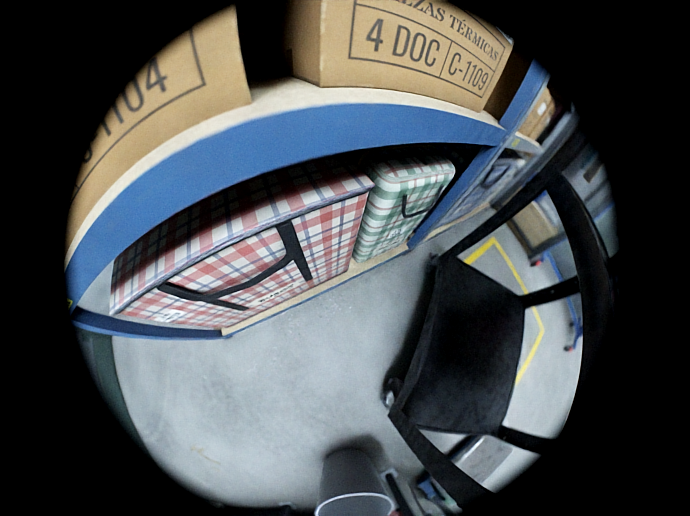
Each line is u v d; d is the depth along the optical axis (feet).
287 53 0.444
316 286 2.067
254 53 0.616
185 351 1.677
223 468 0.937
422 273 2.512
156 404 1.134
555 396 1.310
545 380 1.603
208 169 0.293
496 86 0.607
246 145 0.301
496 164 1.361
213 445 1.117
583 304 0.244
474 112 0.618
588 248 0.260
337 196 0.801
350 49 0.286
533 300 1.574
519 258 2.894
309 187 0.813
